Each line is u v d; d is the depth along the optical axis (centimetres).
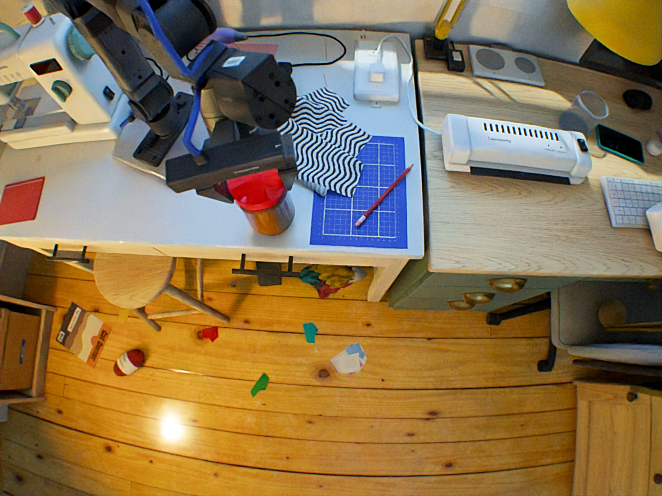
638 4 25.4
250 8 75.8
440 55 77.0
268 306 135.5
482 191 67.2
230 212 64.9
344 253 62.9
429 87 75.2
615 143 70.2
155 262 94.7
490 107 73.6
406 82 73.8
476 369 127.0
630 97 74.0
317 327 133.0
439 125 72.0
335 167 66.2
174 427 121.3
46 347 127.8
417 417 122.3
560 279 72.0
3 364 102.3
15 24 68.4
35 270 140.8
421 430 120.7
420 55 78.5
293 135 66.4
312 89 73.4
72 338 130.8
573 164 62.9
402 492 113.7
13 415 119.6
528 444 117.1
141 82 51.3
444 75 76.5
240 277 139.0
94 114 63.7
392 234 62.9
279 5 75.1
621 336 84.2
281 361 129.3
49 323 130.8
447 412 122.5
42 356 124.8
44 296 136.9
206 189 42.5
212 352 130.3
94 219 65.1
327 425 122.0
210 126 37.5
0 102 56.4
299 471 116.8
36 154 71.1
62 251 96.2
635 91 73.5
